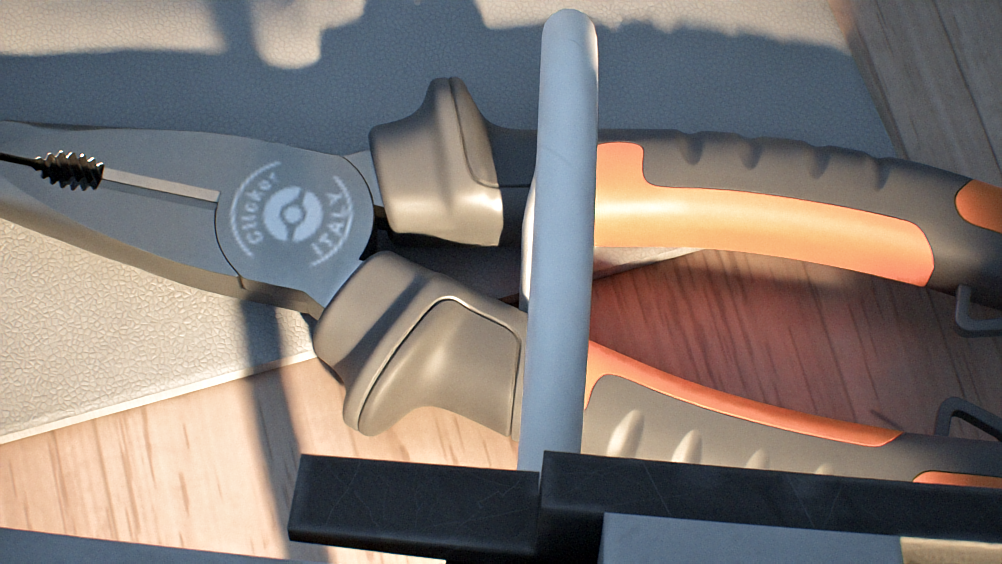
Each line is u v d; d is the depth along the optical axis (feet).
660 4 1.306
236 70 1.274
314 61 1.279
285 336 1.204
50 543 0.528
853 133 1.275
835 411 1.215
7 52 1.272
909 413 1.216
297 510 0.547
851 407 1.216
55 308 1.204
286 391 1.205
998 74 1.314
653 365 1.221
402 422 1.200
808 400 1.217
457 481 0.562
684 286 1.243
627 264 1.235
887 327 1.238
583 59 0.908
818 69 1.293
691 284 1.244
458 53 1.285
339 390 1.206
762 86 1.286
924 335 1.237
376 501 0.552
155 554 0.529
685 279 1.245
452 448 1.195
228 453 1.188
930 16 1.329
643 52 1.292
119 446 1.186
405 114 1.266
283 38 1.284
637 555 0.519
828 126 1.277
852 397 1.219
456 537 0.543
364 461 0.566
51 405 1.180
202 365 1.194
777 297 1.243
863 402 1.218
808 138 1.272
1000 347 1.236
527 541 0.543
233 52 1.279
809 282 1.248
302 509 0.548
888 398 1.219
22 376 1.186
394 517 0.548
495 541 0.542
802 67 1.293
